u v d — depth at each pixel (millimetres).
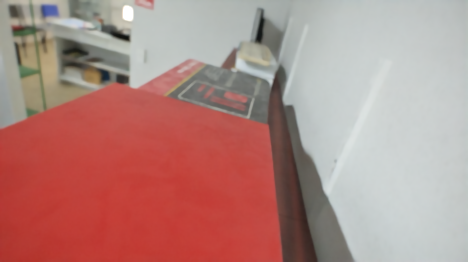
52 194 181
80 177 203
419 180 261
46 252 143
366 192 351
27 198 173
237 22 2032
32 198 174
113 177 213
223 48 2130
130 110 340
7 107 2617
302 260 411
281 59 1677
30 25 5241
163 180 226
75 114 293
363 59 456
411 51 323
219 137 335
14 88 2590
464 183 212
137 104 364
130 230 171
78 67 4460
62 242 151
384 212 304
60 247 148
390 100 344
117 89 397
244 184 252
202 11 2026
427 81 283
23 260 137
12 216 158
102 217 174
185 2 2012
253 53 1116
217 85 627
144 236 169
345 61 540
